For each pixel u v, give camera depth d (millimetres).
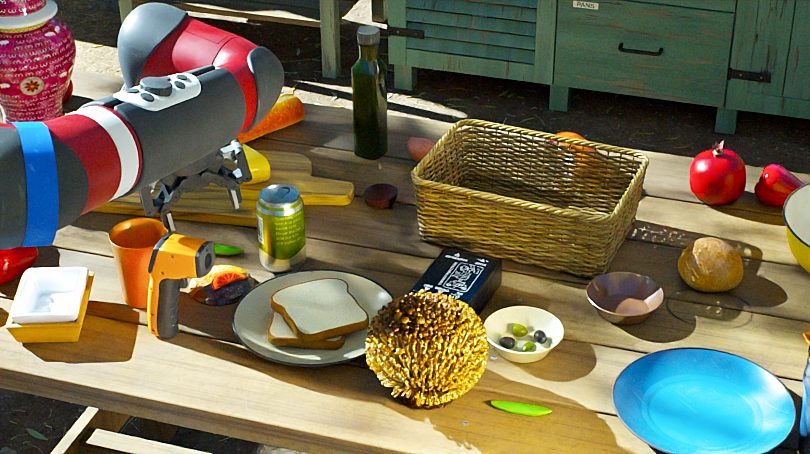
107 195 1266
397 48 4097
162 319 1808
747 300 1899
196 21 1555
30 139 1185
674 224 2069
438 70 4316
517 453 1632
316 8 4274
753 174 2198
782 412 1671
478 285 1850
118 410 1751
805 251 1871
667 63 3860
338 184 2139
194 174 1736
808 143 3900
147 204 1739
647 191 2153
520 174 2122
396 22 4055
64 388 1762
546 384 1744
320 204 2119
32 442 2819
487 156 2133
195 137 1363
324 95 4168
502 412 1697
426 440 1653
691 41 3807
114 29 4603
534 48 3961
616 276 1907
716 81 3842
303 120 2362
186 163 1380
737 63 3797
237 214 2064
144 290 1870
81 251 2017
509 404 1691
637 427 1649
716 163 2080
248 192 2119
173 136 1329
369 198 2098
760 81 3800
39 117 2249
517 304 1893
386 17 4651
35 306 1854
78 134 1235
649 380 1735
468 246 1995
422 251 2008
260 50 1513
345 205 2120
